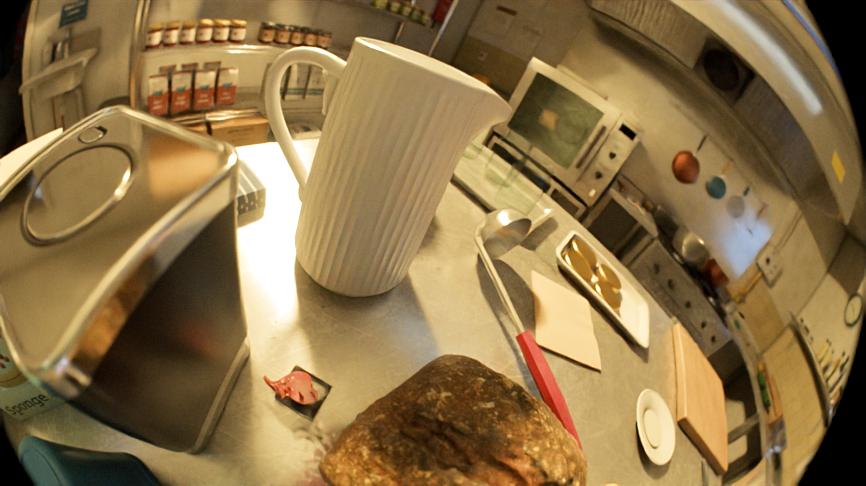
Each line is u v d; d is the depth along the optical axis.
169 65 0.879
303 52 0.152
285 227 0.270
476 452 0.108
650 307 0.486
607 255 0.571
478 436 0.112
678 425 0.248
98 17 0.386
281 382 0.152
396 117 0.144
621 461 0.190
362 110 0.147
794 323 0.584
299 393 0.148
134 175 0.060
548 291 0.362
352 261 0.205
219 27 0.818
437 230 0.368
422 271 0.303
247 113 1.390
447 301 0.285
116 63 0.665
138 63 0.765
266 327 0.190
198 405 0.093
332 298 0.235
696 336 1.076
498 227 0.306
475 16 2.159
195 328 0.083
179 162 0.073
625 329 0.358
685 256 1.144
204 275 0.083
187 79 0.899
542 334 0.293
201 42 0.804
